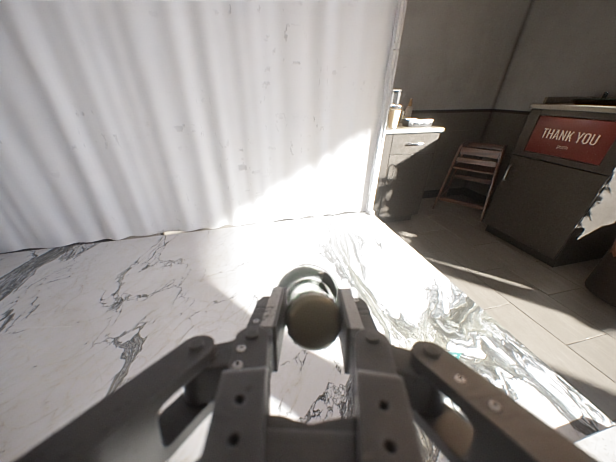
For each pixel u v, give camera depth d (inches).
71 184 28.22
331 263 27.80
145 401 2.50
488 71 96.56
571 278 69.44
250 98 28.01
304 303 4.19
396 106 74.54
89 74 23.77
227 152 30.27
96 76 24.05
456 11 83.46
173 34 23.69
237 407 2.23
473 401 2.48
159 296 23.37
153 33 23.49
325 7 25.45
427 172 87.95
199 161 29.93
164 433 2.93
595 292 62.47
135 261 28.16
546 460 1.97
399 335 19.63
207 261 28.15
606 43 71.45
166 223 33.55
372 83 30.50
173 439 2.86
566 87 81.19
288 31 25.97
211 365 3.22
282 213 36.99
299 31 26.14
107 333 19.82
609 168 57.92
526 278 69.46
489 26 88.33
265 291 23.94
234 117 28.79
